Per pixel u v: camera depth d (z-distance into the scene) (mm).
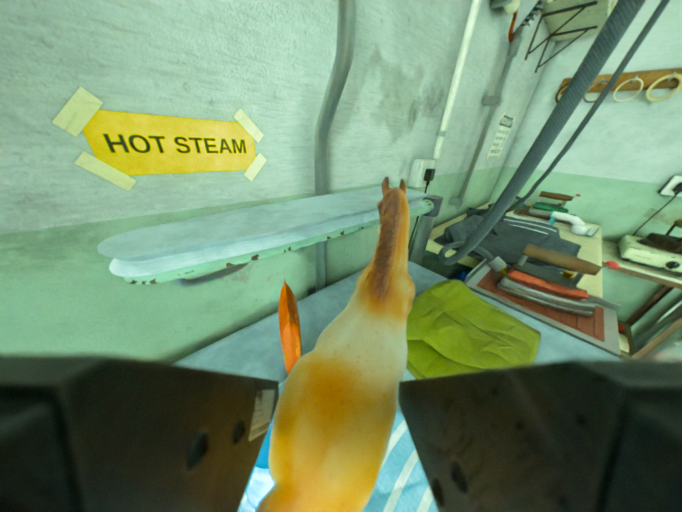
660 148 1060
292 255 537
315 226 318
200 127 316
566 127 1248
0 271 250
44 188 247
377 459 78
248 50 317
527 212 1321
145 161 292
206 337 468
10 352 282
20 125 222
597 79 1116
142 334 379
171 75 276
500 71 885
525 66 1038
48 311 290
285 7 326
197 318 436
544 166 1362
